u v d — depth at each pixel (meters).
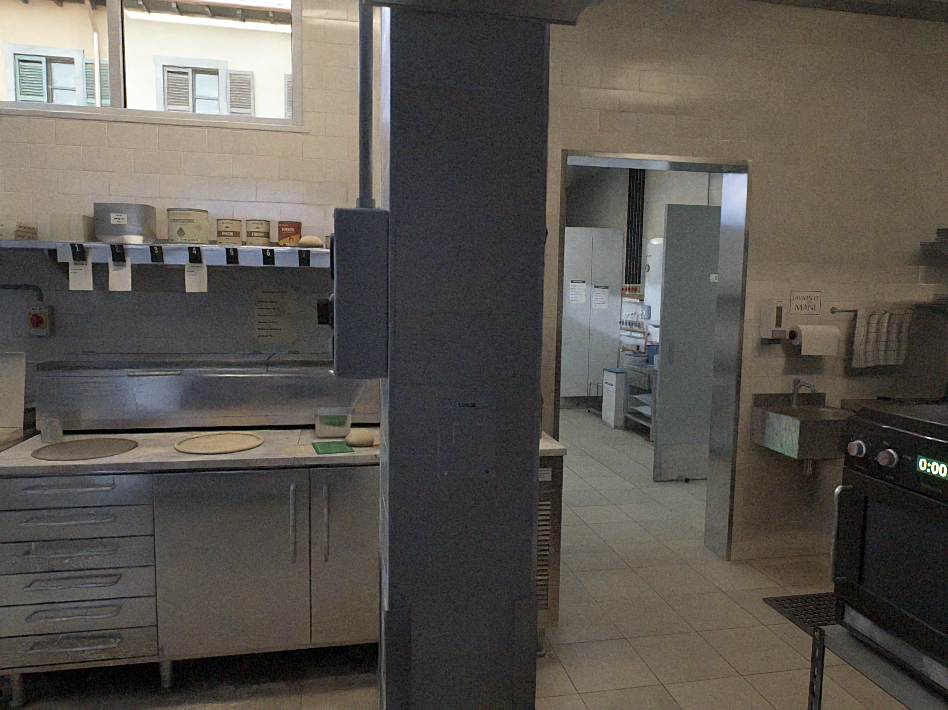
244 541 2.284
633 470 5.390
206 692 2.357
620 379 6.936
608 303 8.112
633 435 6.708
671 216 4.867
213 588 2.279
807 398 3.566
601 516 4.272
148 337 2.910
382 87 1.046
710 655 2.653
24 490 2.130
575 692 2.394
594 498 4.642
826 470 3.661
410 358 0.912
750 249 3.436
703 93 3.300
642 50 3.217
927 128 3.570
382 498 1.081
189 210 2.664
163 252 2.581
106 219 2.612
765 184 3.416
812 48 3.392
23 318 2.805
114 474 2.198
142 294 2.887
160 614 2.253
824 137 3.455
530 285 0.935
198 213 2.688
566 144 3.190
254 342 2.995
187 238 2.671
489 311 0.928
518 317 0.936
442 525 0.945
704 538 3.801
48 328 2.772
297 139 2.948
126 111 2.879
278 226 2.814
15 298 2.791
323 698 2.333
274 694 2.351
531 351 0.945
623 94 3.220
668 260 4.897
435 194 0.896
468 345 0.926
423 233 0.898
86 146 2.787
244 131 2.902
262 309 2.988
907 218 3.602
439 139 0.890
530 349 0.944
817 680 1.696
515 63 0.900
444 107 0.887
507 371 0.941
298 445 2.441
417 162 0.888
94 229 2.731
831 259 3.535
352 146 2.997
